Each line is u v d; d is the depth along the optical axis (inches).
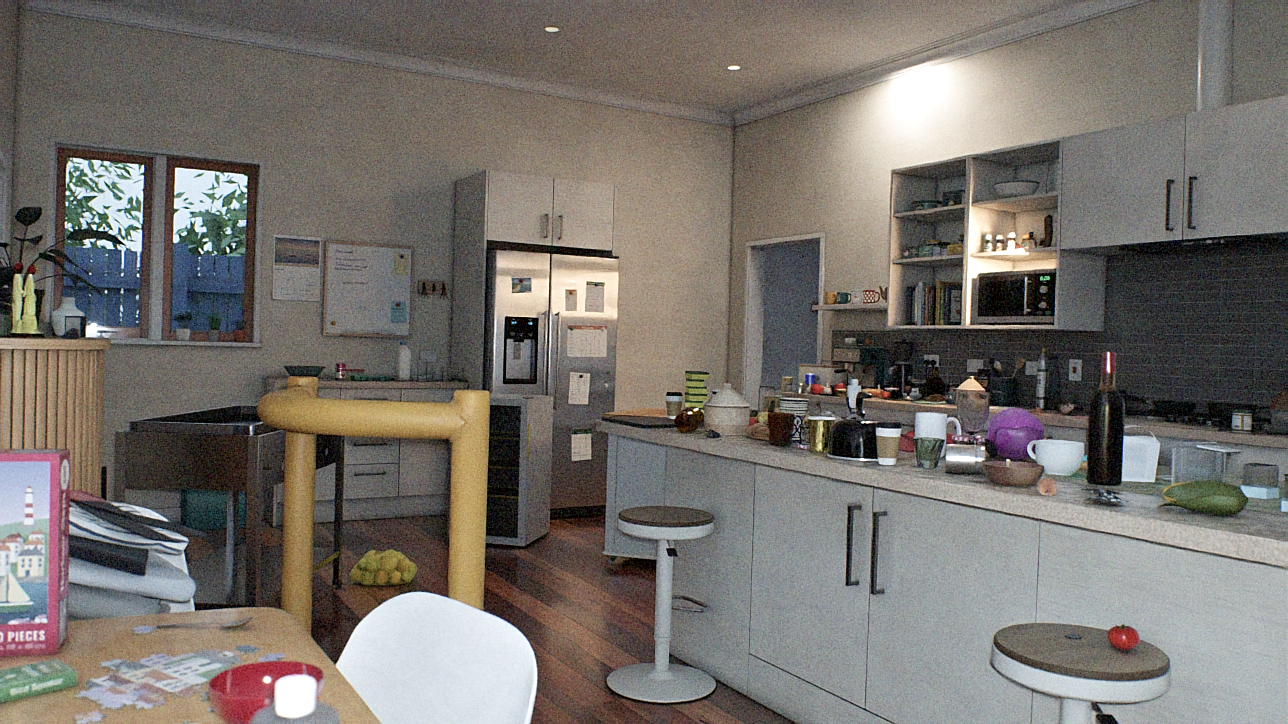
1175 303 182.85
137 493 226.24
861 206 259.48
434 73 260.10
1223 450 77.67
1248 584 72.15
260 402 87.05
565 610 165.84
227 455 136.67
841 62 250.57
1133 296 190.46
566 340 250.84
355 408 80.49
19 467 49.06
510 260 242.32
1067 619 85.74
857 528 109.58
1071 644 75.84
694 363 306.00
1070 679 69.91
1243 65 172.48
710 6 212.22
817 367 254.74
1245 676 72.11
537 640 148.58
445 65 259.88
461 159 265.10
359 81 250.36
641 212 294.72
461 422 80.81
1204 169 163.15
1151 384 186.86
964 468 88.89
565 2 212.37
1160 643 78.10
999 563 92.38
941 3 205.36
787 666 119.86
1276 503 75.10
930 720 99.41
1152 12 187.94
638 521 125.51
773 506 123.02
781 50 242.16
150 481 136.79
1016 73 216.22
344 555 201.92
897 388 231.93
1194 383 179.33
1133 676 69.21
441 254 262.92
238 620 56.02
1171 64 184.46
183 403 230.93
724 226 310.58
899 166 247.48
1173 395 182.85
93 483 86.20
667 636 130.07
